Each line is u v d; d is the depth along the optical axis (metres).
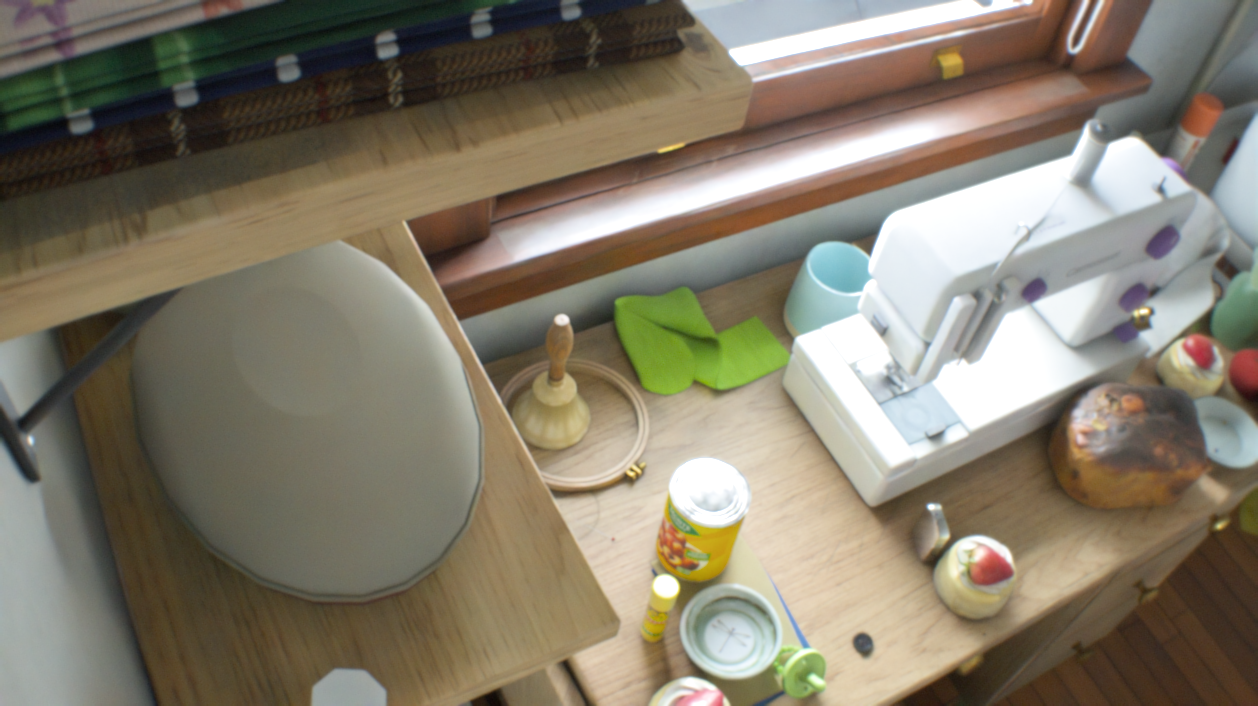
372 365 0.497
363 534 0.464
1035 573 1.119
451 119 0.263
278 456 0.466
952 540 1.134
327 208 0.248
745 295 1.317
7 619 0.257
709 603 1.044
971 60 1.342
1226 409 1.275
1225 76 1.654
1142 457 1.117
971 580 1.052
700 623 1.034
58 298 0.228
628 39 0.280
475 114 0.265
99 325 0.609
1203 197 1.364
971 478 1.187
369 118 0.260
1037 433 1.236
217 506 0.467
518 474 0.580
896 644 1.053
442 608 0.528
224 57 0.230
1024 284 1.009
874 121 1.273
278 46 0.234
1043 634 1.491
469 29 0.263
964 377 1.163
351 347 0.500
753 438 1.189
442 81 0.264
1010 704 1.832
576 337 1.248
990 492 1.178
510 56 0.265
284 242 0.249
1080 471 1.149
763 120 1.237
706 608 1.042
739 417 1.204
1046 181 1.062
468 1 0.251
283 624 0.512
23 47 0.206
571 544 0.558
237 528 0.466
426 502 0.480
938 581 1.087
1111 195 1.062
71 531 0.418
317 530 0.460
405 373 0.502
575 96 0.273
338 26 0.240
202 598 0.515
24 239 0.225
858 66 1.245
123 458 0.557
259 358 0.490
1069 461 1.164
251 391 0.479
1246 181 1.429
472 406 0.527
